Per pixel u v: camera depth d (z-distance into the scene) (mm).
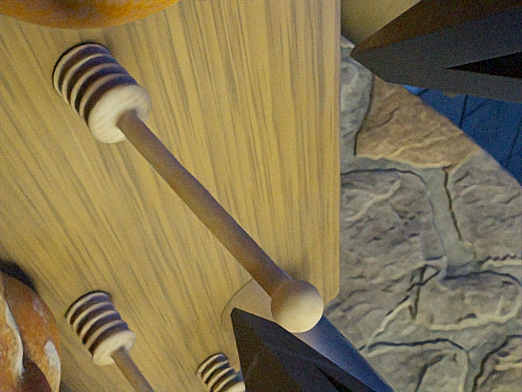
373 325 780
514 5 89
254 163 317
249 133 299
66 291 290
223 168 304
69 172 245
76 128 233
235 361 459
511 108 2684
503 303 776
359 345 766
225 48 254
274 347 110
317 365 113
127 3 160
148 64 235
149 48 230
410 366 748
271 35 265
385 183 877
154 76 240
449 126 917
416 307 783
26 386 197
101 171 255
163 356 387
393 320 785
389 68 125
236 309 123
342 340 377
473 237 830
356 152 915
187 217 311
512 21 93
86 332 293
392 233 841
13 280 245
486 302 776
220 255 352
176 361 402
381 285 805
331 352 367
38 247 260
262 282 170
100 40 215
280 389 99
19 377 197
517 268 807
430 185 881
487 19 95
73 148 238
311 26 277
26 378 200
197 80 256
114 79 202
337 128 343
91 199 262
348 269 820
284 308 162
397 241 833
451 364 744
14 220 243
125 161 260
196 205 183
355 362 366
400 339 771
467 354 755
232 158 303
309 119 321
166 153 193
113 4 158
